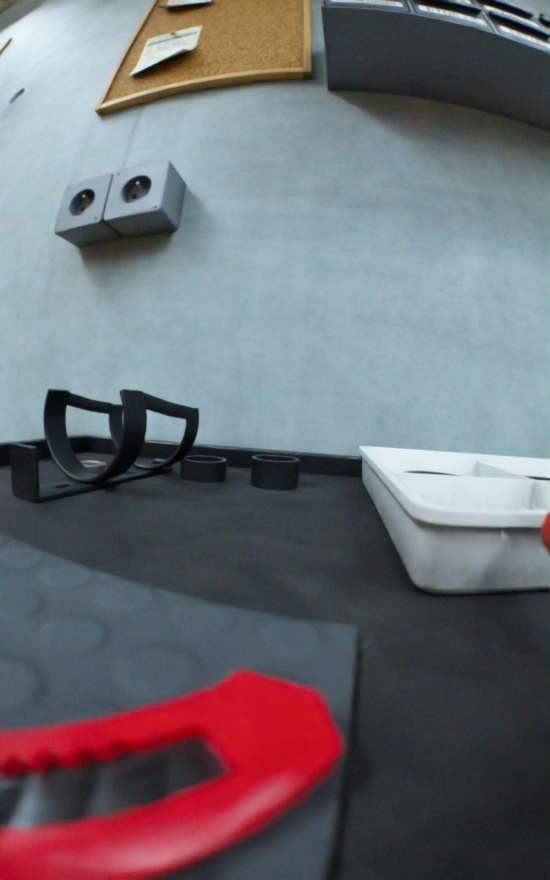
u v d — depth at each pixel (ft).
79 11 1.265
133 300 1.273
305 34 1.000
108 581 0.304
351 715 0.173
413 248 1.091
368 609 0.307
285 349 1.191
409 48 0.729
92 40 1.252
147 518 0.542
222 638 0.239
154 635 0.232
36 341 1.366
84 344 1.320
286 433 1.208
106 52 1.238
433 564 0.319
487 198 1.017
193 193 1.208
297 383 1.191
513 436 1.074
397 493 0.405
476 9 0.456
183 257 1.230
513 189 0.989
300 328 1.178
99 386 1.317
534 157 0.944
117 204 1.085
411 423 1.136
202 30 1.096
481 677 0.191
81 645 0.203
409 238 1.090
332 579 0.373
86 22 1.256
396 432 1.146
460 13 0.499
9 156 1.380
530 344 1.039
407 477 0.625
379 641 0.254
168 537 0.470
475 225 1.039
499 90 0.791
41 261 1.346
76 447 1.130
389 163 1.074
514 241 1.015
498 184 1.000
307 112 1.104
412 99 1.018
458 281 1.072
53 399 0.727
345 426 1.174
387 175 1.080
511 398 1.067
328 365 1.170
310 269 1.158
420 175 1.057
